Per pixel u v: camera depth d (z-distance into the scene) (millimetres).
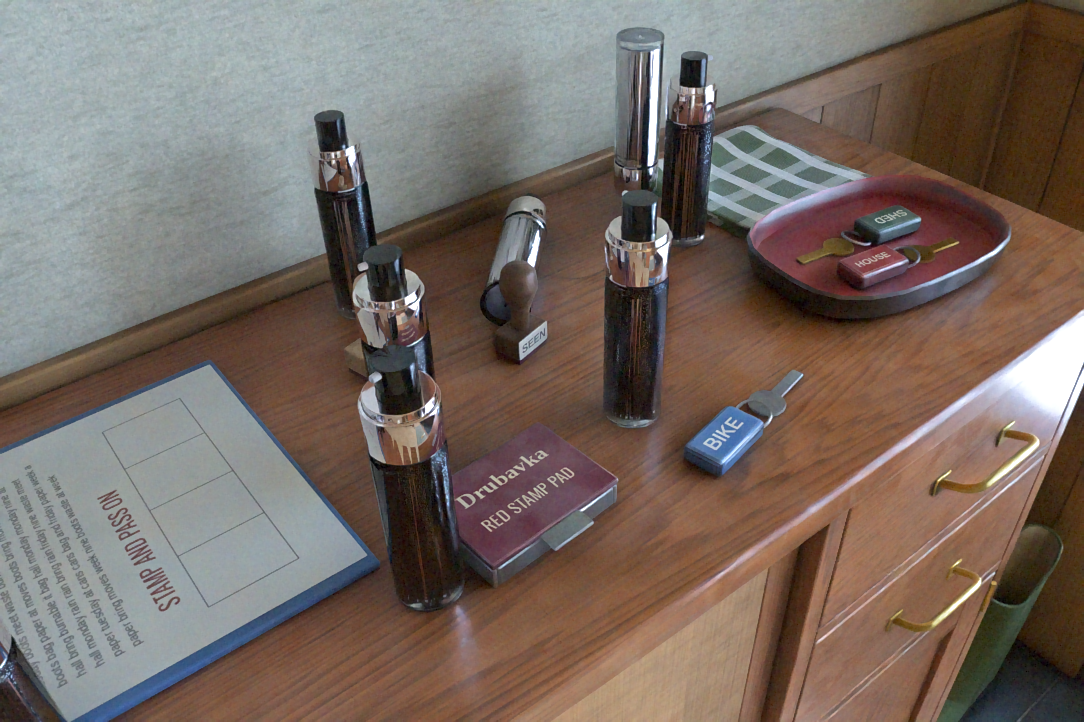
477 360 660
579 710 549
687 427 599
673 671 606
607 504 543
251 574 507
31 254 609
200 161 651
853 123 1112
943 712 1512
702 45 900
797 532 542
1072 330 683
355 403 627
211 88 630
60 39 557
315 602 495
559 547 500
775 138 912
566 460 550
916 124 1203
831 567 643
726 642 637
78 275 636
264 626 481
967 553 851
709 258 757
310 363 663
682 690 631
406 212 783
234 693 455
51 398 640
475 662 466
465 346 673
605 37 821
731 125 967
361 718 443
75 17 556
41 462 581
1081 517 1476
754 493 552
